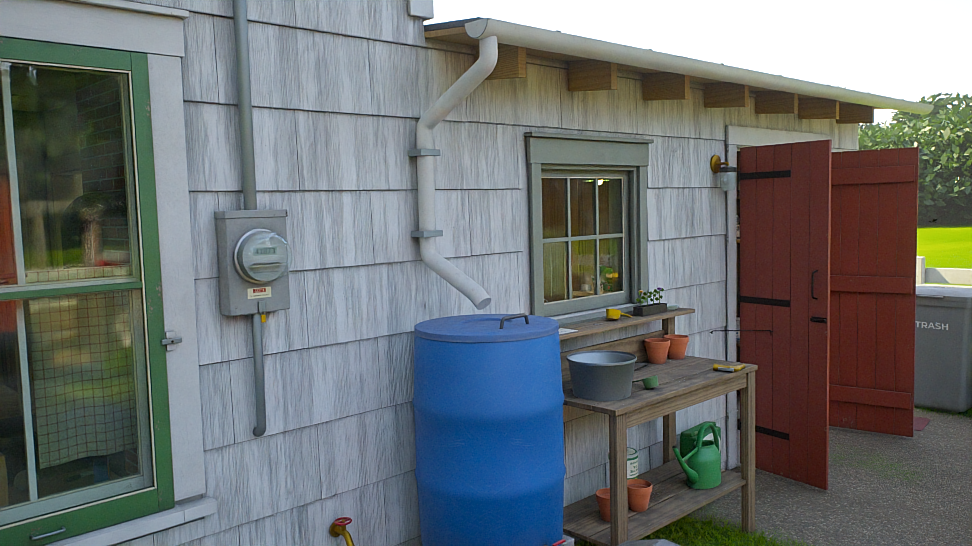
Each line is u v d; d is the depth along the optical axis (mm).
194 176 2543
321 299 2894
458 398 2762
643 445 4339
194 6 2520
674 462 4289
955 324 6010
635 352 4102
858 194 5552
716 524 4089
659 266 4380
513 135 3549
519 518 2798
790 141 5336
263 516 2764
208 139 2575
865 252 5557
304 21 2792
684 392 3527
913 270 5389
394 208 3107
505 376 2746
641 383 3645
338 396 2959
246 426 2706
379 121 3042
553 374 2875
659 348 4040
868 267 5553
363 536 3066
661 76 4115
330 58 2877
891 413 5545
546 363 2836
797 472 4679
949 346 6064
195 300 2569
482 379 2740
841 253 5650
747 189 4835
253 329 2661
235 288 2573
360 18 2954
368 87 2993
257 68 2680
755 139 5007
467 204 3373
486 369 2737
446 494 2811
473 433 2755
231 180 2630
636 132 4171
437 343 2799
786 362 4689
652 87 4160
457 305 3352
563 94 3766
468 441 2762
